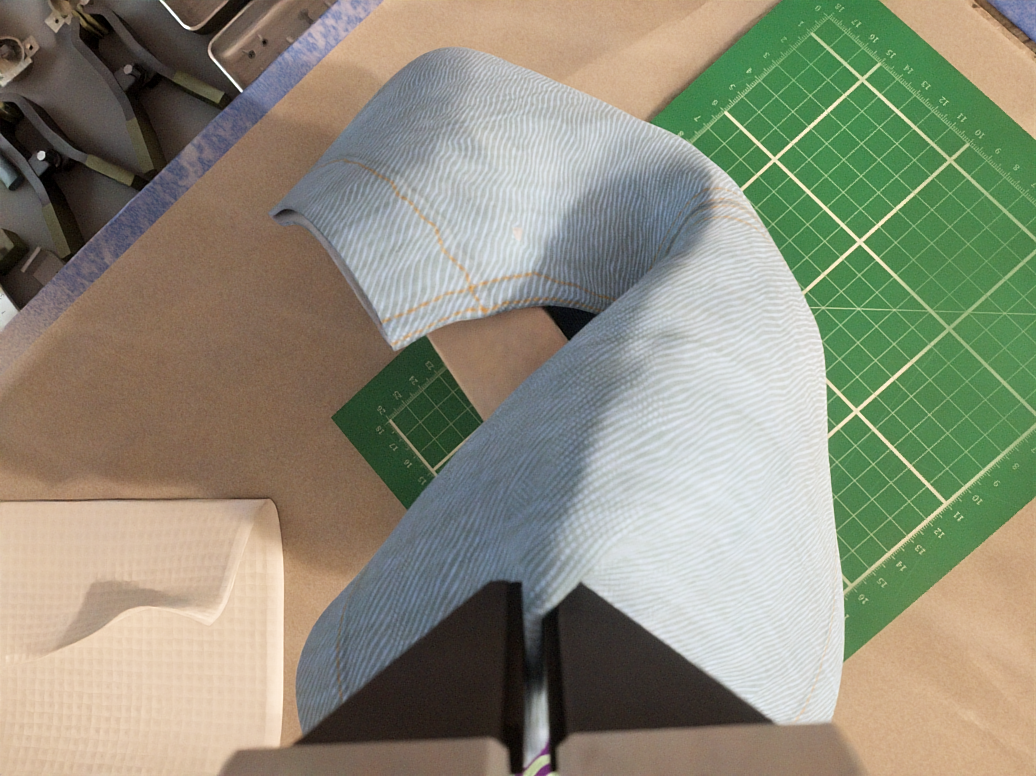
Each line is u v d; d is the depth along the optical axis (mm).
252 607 325
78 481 345
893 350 290
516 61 328
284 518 327
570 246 181
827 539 182
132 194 586
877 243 294
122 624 335
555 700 80
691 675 78
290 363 333
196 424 338
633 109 317
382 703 77
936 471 284
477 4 332
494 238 159
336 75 341
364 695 78
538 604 92
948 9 300
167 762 321
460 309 148
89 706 334
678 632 126
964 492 282
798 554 156
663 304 136
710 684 76
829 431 291
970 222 289
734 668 147
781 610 152
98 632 336
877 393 290
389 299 146
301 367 332
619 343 128
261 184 342
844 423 291
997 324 285
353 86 339
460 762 65
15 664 341
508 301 152
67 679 337
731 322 138
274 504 327
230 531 320
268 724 318
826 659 180
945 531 282
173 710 327
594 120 208
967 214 290
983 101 292
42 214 598
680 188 185
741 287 147
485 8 331
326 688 142
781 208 301
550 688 82
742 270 152
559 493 103
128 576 331
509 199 173
